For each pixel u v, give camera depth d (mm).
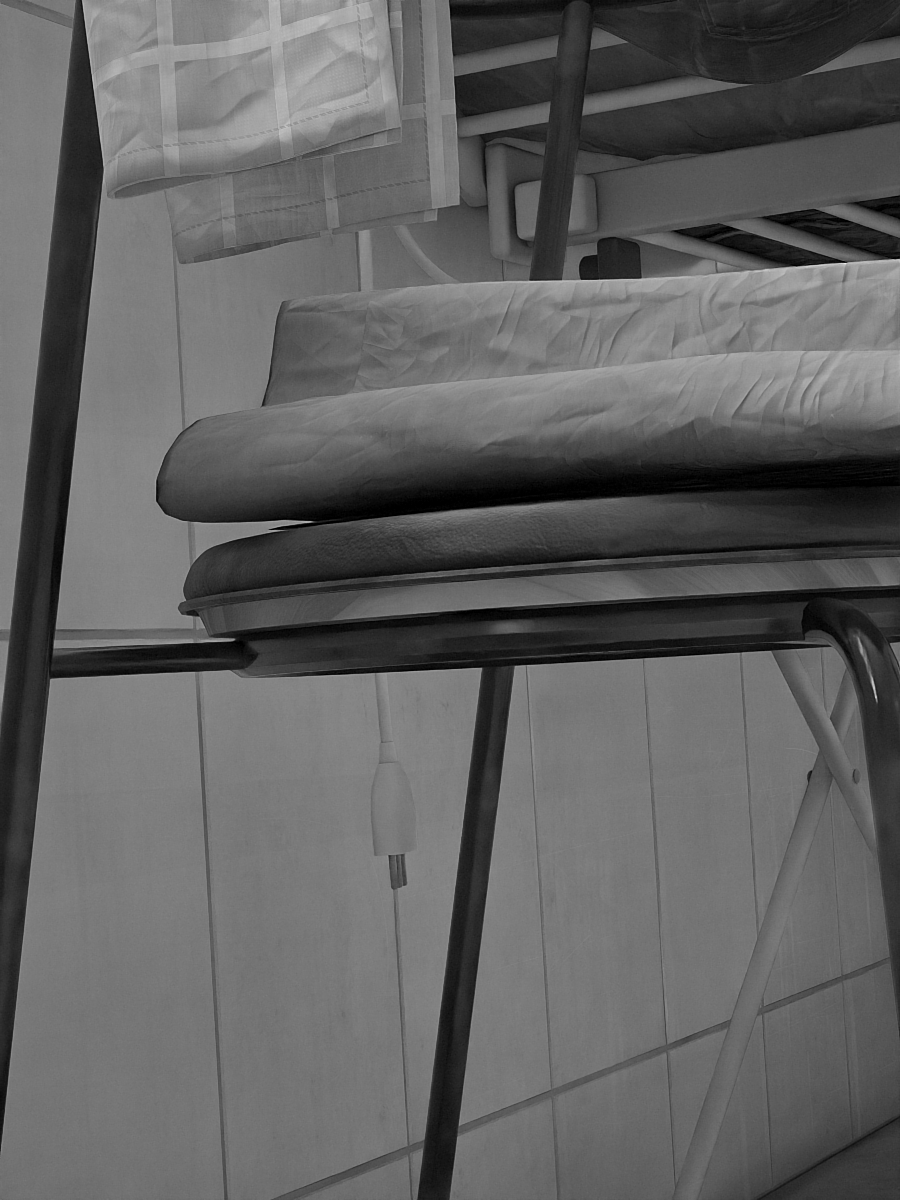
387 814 1382
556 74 1347
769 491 932
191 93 911
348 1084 1467
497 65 1506
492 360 1068
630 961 1841
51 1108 1215
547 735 1741
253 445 1003
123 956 1277
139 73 915
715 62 1365
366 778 1511
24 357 1237
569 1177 1724
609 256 1583
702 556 914
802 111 1512
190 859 1337
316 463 985
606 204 1576
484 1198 1610
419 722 1575
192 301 1375
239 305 1418
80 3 970
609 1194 1780
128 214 1326
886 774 888
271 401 1101
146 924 1297
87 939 1250
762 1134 2053
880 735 890
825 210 1674
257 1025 1384
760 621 935
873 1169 2123
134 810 1294
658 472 966
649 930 1875
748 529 919
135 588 1308
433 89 919
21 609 982
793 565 928
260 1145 1378
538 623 939
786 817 2153
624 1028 1823
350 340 1098
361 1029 1485
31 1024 1206
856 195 1496
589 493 1059
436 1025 1568
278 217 947
